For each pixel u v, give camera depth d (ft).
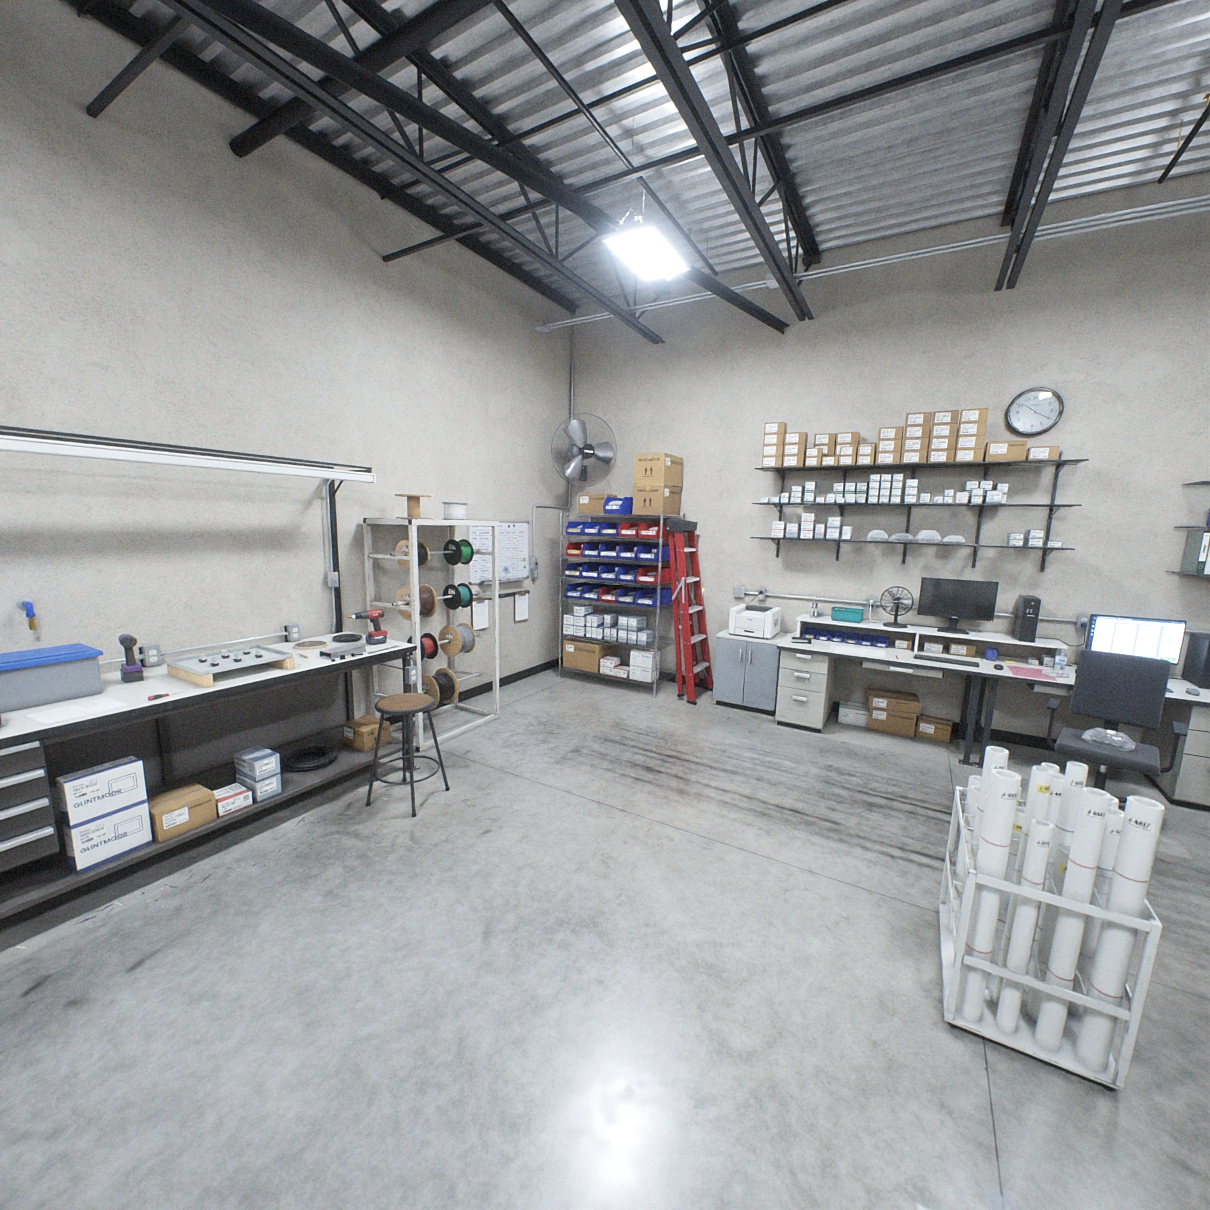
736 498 17.746
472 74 9.671
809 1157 4.856
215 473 10.490
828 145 11.252
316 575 12.503
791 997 6.552
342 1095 5.288
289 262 11.251
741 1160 4.824
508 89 9.998
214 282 10.126
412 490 14.607
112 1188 4.465
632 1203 4.492
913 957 7.207
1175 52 8.653
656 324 18.385
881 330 15.050
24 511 8.264
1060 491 13.511
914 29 8.437
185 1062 5.552
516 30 7.871
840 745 14.320
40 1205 4.326
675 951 7.233
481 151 8.749
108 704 7.714
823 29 8.595
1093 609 13.470
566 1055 5.765
